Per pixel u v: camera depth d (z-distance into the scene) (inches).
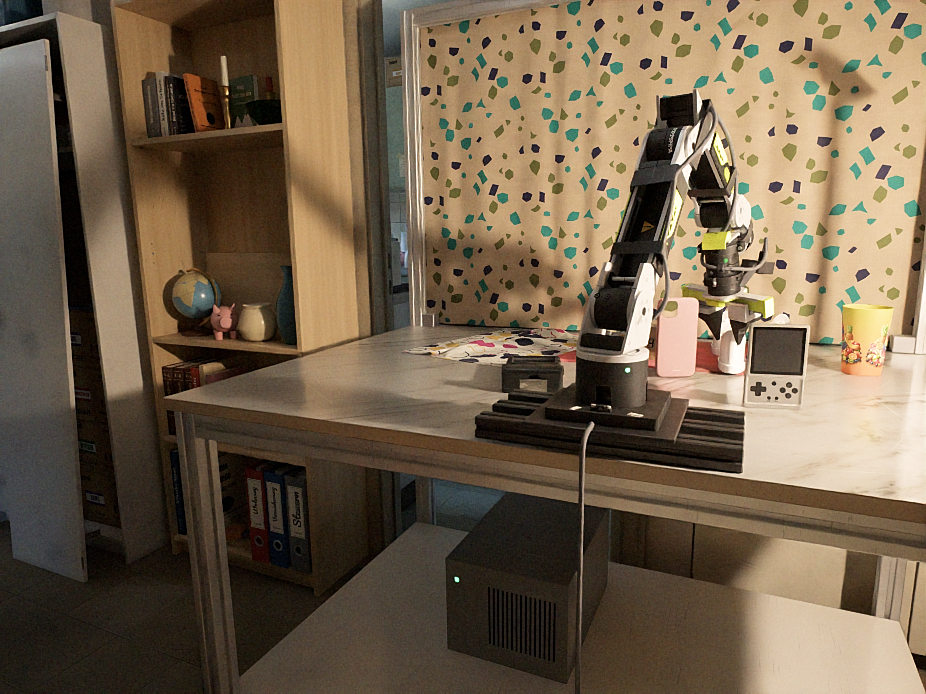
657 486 29.08
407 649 52.84
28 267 78.00
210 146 78.83
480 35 64.66
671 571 69.04
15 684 62.52
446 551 68.89
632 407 30.86
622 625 55.56
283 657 52.10
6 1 78.62
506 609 49.52
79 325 83.87
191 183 85.71
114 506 87.88
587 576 52.99
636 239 34.51
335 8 72.40
